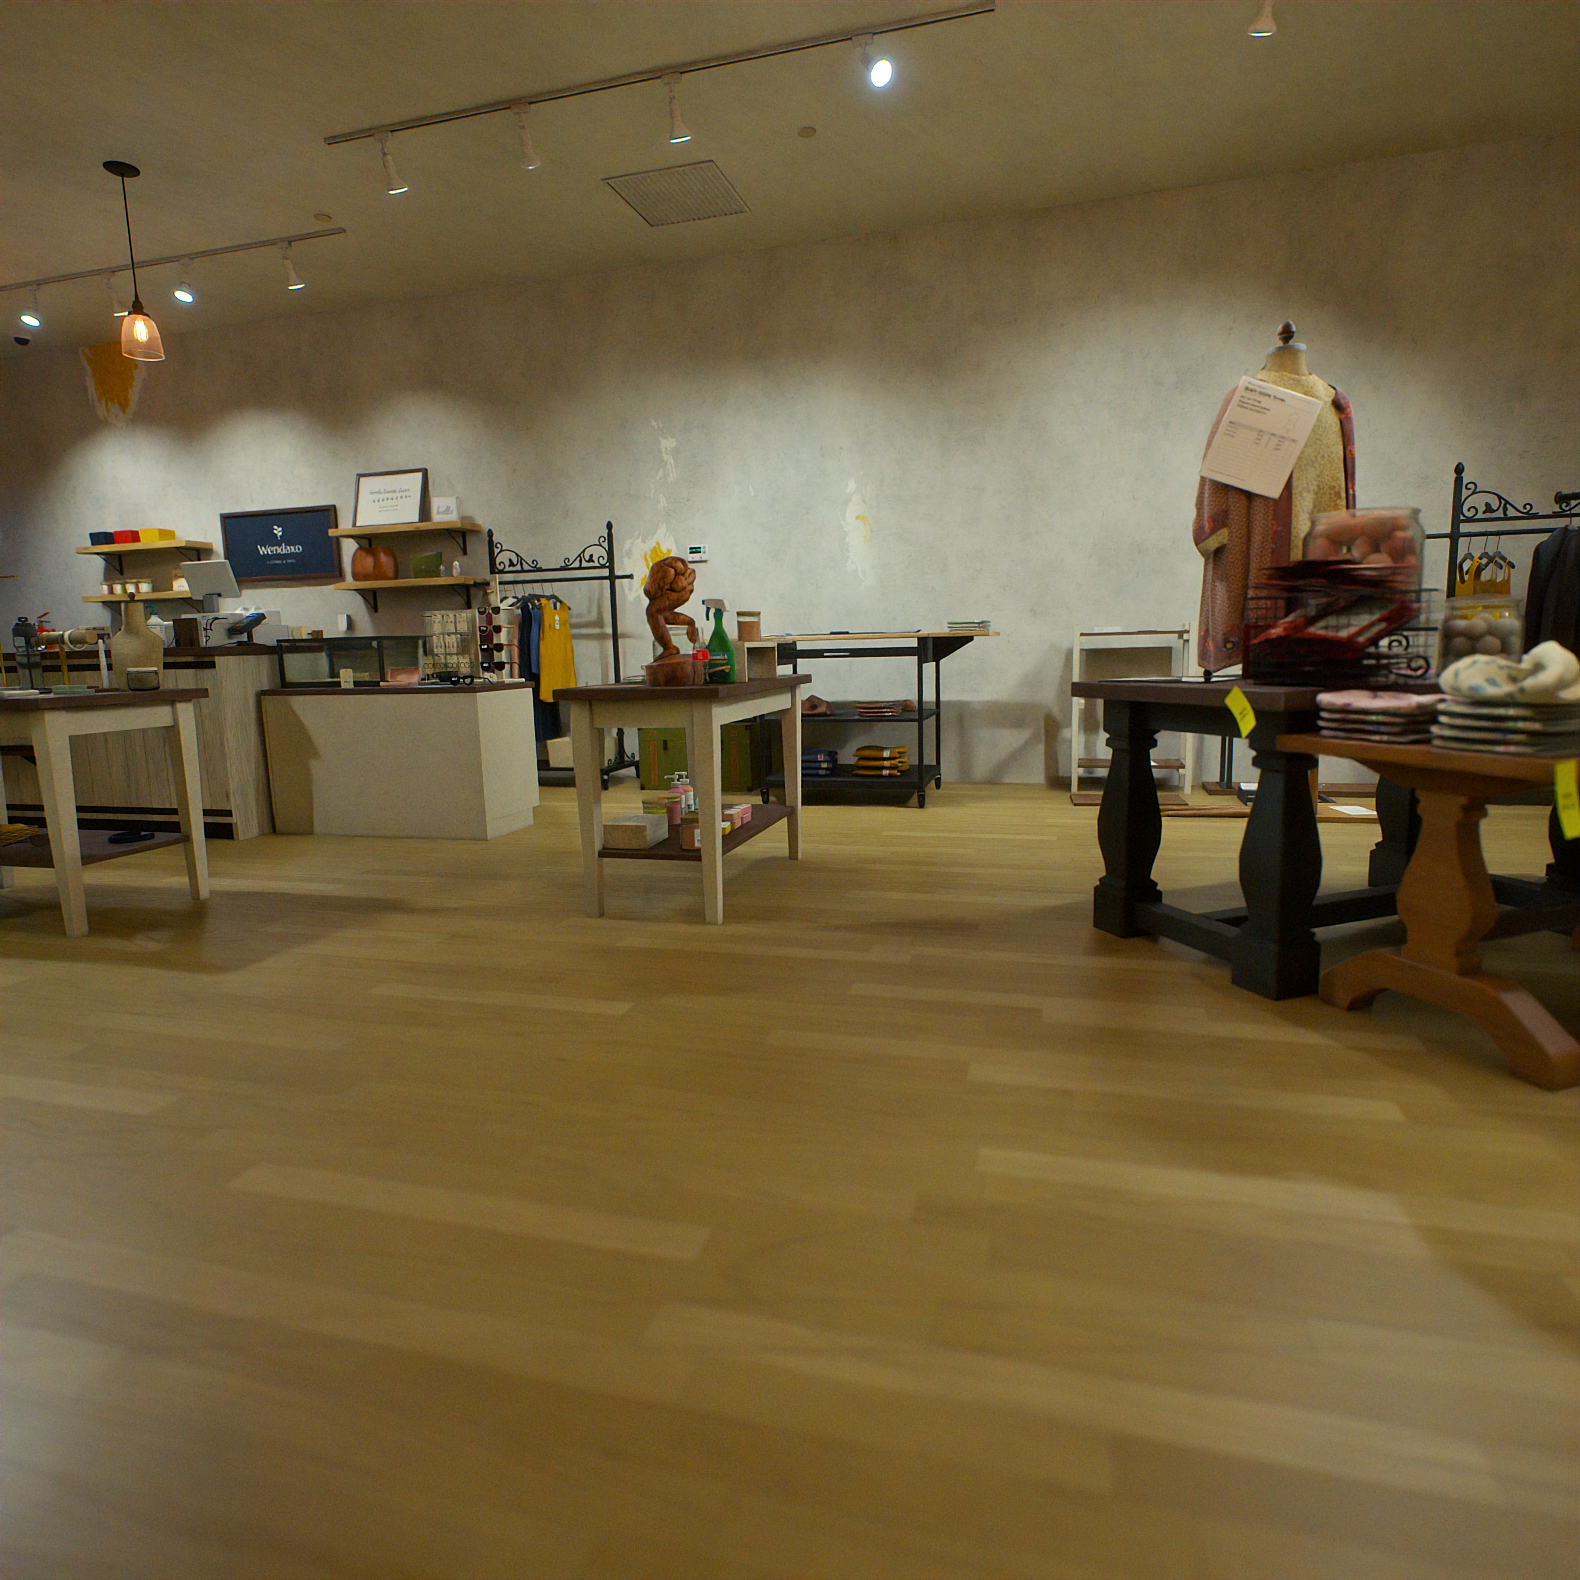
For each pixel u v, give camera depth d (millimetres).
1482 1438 1036
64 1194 1587
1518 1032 1844
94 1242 1453
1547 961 2497
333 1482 1019
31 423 7500
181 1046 2183
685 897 3368
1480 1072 1886
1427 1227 1403
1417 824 3146
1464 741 1819
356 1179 1609
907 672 5928
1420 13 3745
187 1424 1102
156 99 4092
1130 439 5398
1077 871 3590
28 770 4923
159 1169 1657
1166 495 5389
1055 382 5460
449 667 4817
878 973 2542
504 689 4587
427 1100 1887
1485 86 4263
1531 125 4606
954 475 5683
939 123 4447
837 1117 1775
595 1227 1457
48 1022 2352
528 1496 996
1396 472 5074
